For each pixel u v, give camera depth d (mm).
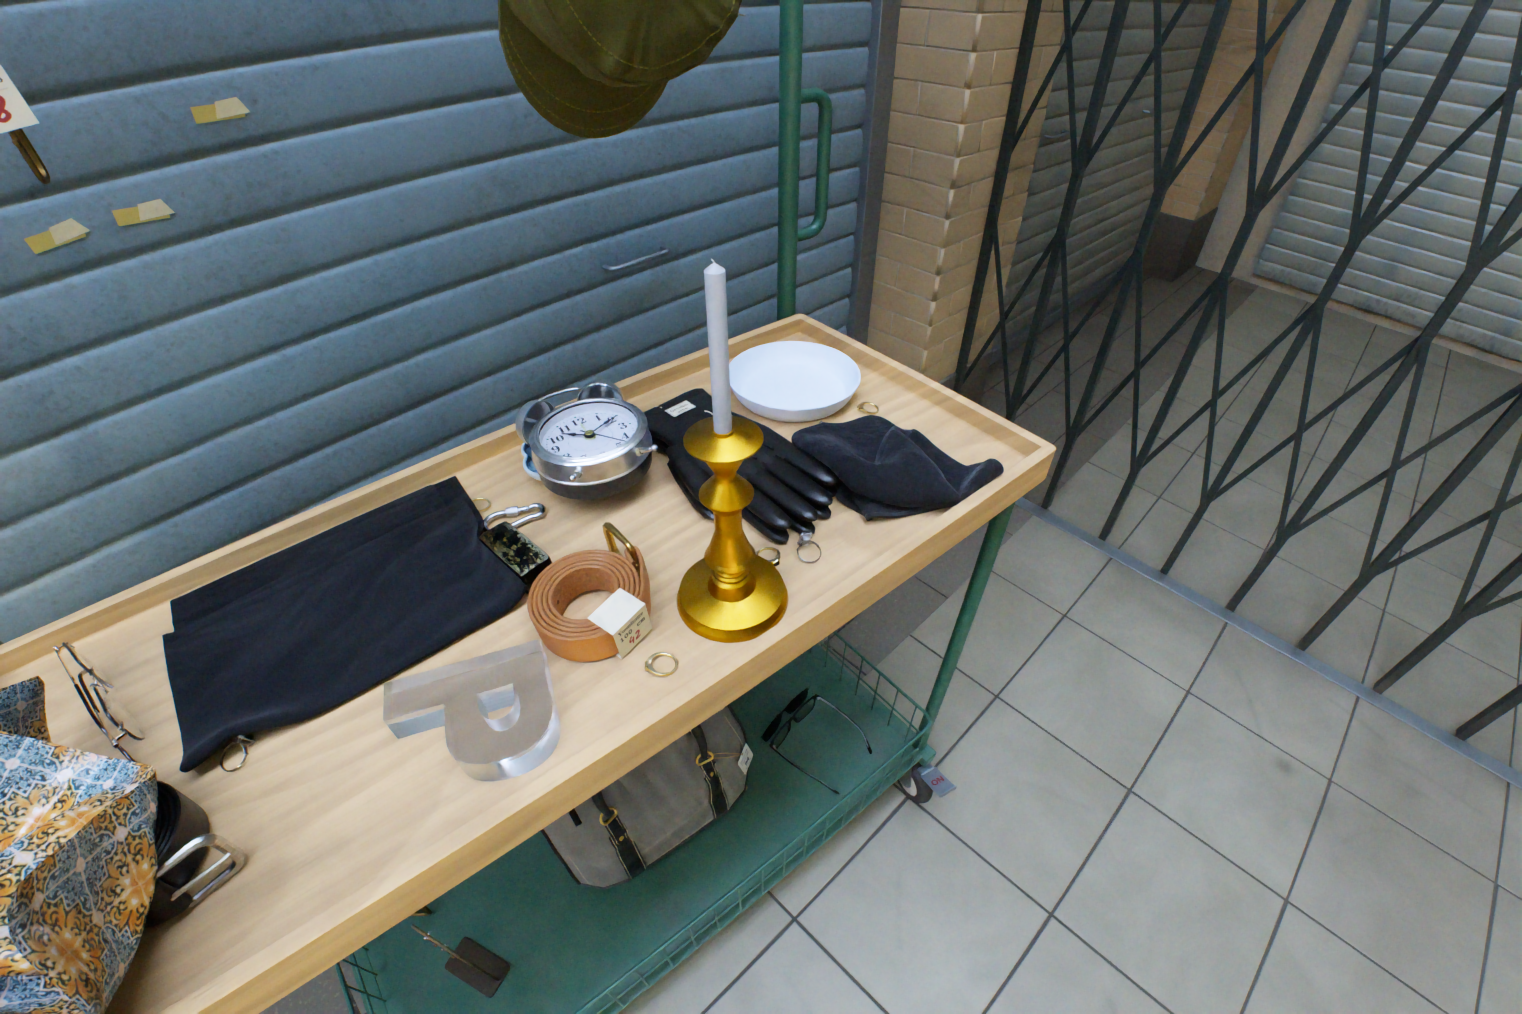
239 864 353
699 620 485
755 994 934
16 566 654
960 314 1556
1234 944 953
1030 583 1544
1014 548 1632
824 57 1111
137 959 317
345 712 439
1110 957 952
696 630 489
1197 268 3068
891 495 571
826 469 598
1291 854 1051
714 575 487
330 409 837
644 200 1017
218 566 528
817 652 1226
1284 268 2795
